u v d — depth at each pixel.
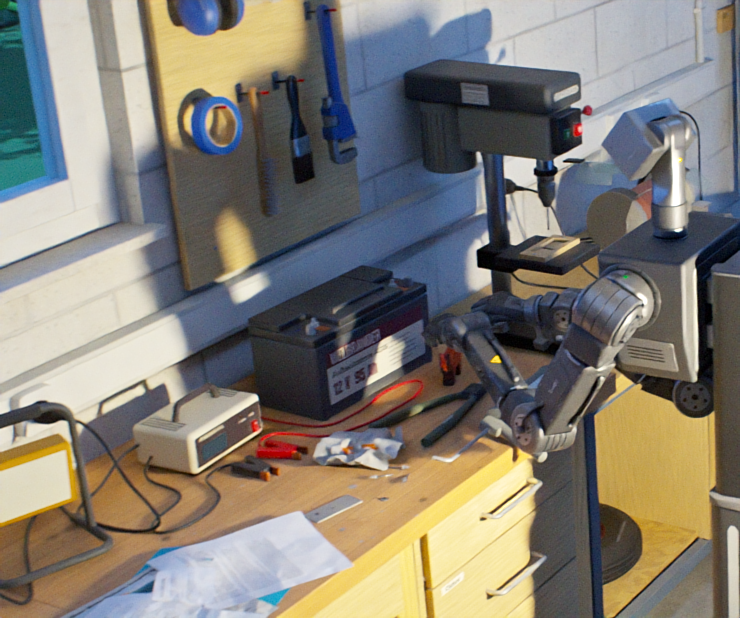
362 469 3.121
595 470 3.761
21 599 2.728
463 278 4.209
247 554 2.832
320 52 3.546
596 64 4.609
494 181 3.865
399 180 3.915
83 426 2.940
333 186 3.653
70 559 2.802
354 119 3.737
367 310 3.378
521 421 3.025
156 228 3.212
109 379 3.157
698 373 2.962
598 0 4.565
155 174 3.237
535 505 3.378
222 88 3.308
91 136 3.162
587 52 4.557
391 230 3.845
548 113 3.668
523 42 4.277
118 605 2.658
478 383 3.428
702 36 5.076
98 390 3.137
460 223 4.160
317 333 3.290
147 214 3.236
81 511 3.007
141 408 3.303
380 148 3.834
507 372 3.128
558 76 3.715
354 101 3.727
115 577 2.783
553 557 3.475
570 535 3.524
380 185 3.856
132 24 3.127
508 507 3.217
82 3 3.093
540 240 3.948
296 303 3.406
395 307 3.454
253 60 3.372
